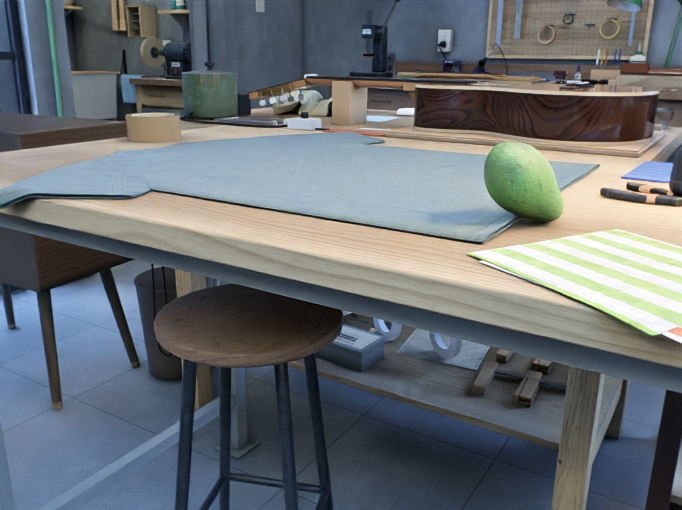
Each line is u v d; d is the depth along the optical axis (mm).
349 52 4007
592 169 979
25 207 772
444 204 726
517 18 3367
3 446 1121
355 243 588
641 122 1194
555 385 1604
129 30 4755
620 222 673
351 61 4015
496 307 479
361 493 1559
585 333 448
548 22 3329
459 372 1693
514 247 574
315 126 1474
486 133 1314
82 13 5194
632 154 1115
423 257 549
